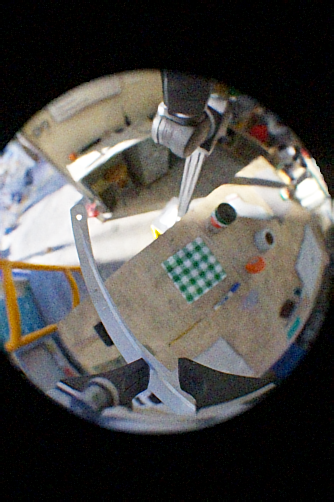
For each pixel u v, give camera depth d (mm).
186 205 574
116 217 1437
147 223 1372
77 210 149
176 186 1431
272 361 225
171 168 1501
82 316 371
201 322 327
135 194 1473
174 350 316
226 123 149
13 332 249
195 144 148
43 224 1647
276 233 342
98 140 809
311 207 816
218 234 373
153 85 438
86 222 164
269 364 225
